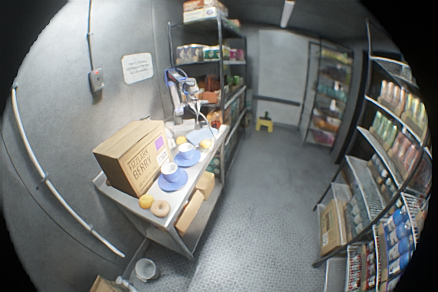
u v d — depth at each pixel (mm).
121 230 889
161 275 982
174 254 1157
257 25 1817
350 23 465
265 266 1023
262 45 2078
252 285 900
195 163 766
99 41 399
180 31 980
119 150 493
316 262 873
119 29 466
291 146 2430
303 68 2055
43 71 175
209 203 1332
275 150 2347
